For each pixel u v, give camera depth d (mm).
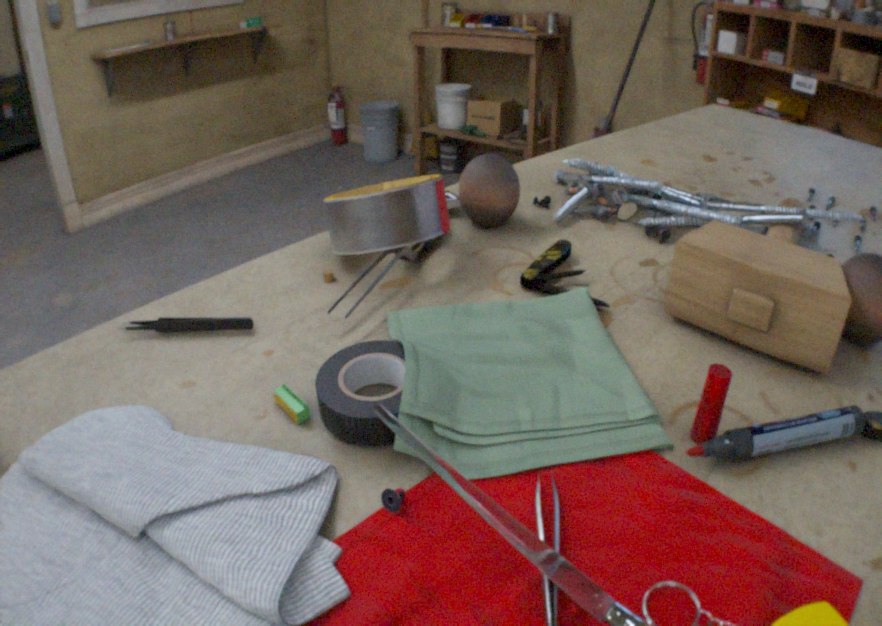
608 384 342
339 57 4185
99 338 389
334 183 3531
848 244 557
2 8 4637
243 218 3046
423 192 452
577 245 529
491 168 529
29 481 260
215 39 3400
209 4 3260
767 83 2278
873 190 750
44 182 3967
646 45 2774
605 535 251
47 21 2475
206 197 3383
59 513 244
